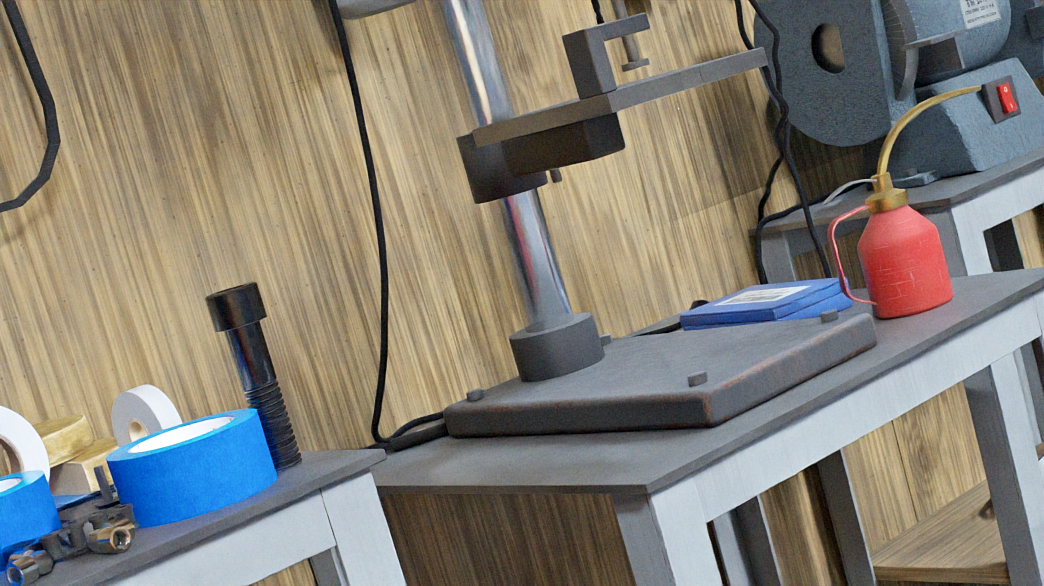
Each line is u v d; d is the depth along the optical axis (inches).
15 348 60.74
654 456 52.93
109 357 62.96
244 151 67.17
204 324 65.48
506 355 74.11
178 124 65.50
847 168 88.56
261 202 67.45
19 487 47.81
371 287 70.23
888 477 88.50
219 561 46.20
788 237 84.35
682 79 56.20
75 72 63.03
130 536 45.15
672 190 80.85
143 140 64.54
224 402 65.71
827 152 87.72
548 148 61.44
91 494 54.57
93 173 63.17
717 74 57.20
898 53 76.33
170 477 46.95
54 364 61.61
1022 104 82.12
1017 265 93.84
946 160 79.97
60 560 46.32
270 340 67.17
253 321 49.71
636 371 60.74
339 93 70.08
